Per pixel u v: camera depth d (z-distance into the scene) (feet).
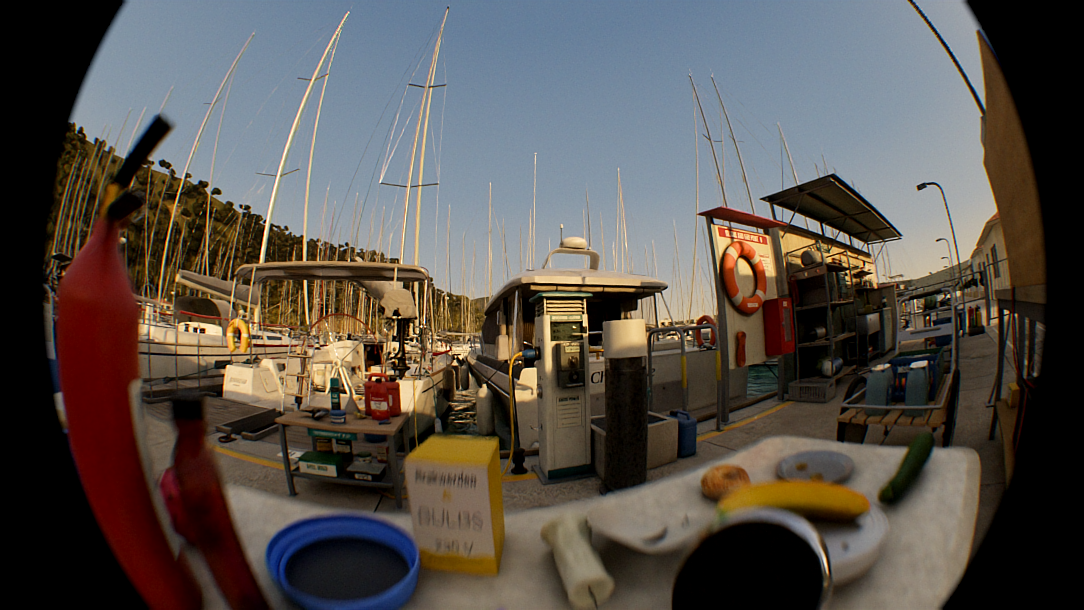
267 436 5.816
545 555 0.943
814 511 0.595
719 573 0.451
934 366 1.885
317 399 11.899
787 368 9.946
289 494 3.493
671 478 1.560
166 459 2.120
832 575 0.238
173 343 8.623
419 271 13.911
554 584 0.762
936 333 2.777
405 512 4.035
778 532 0.399
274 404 9.299
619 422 4.976
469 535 0.835
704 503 1.174
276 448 5.263
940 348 2.381
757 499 0.750
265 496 0.930
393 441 4.339
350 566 0.675
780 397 9.075
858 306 12.781
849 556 0.322
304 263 11.555
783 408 8.060
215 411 6.100
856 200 8.743
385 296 11.409
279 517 0.810
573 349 5.990
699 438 7.229
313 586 0.498
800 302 10.398
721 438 6.876
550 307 6.435
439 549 0.818
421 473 0.870
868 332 9.854
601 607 0.625
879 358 10.425
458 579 0.764
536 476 5.943
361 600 0.528
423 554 0.810
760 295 8.937
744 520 0.486
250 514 0.717
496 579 0.785
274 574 0.429
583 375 5.961
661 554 0.861
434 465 0.877
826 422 5.635
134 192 0.191
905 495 0.446
